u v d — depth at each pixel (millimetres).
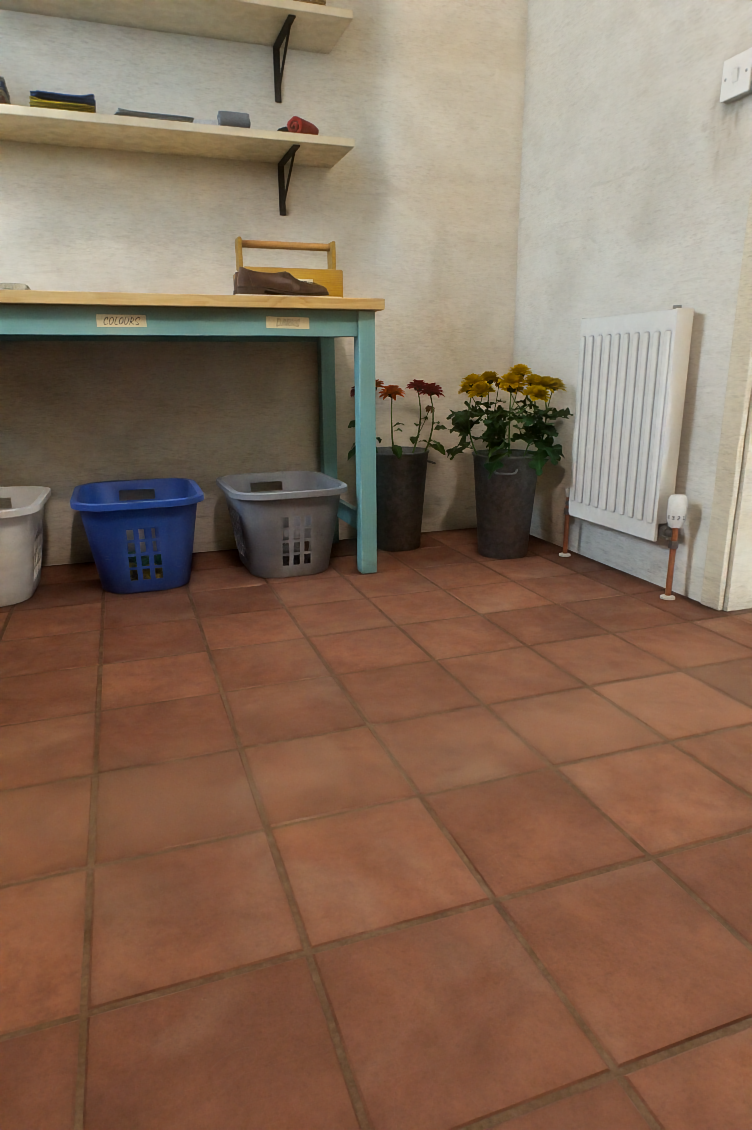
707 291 1797
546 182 2394
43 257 2117
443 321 2575
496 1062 657
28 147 2038
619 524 2069
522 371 2193
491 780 1106
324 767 1142
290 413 2475
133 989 737
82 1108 622
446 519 2780
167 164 2163
